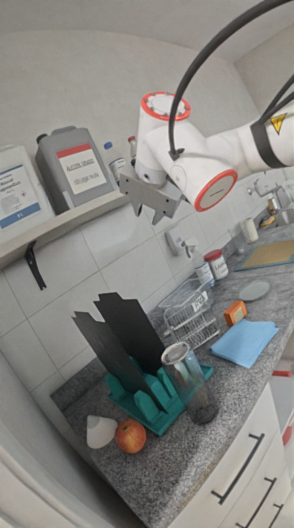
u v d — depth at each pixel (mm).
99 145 917
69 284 805
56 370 743
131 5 834
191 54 1458
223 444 376
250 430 485
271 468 562
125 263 951
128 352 698
